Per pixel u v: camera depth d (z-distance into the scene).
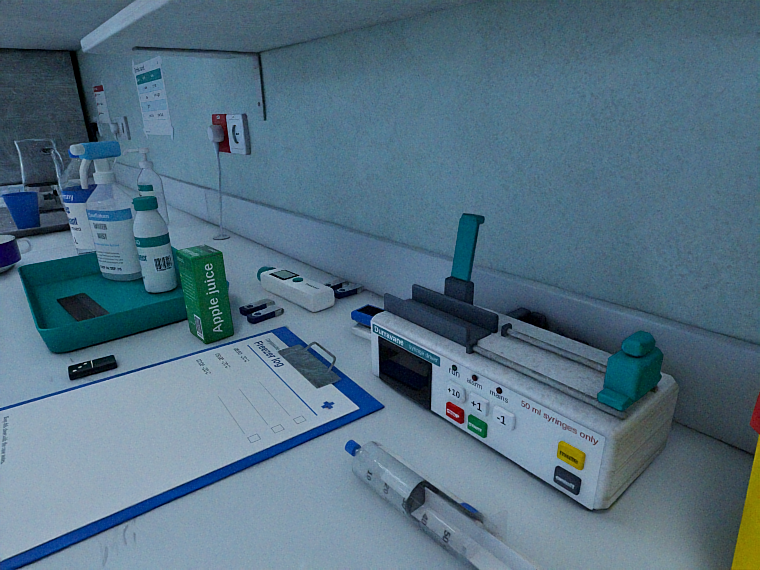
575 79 0.445
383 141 0.675
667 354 0.420
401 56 0.609
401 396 0.481
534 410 0.348
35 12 1.308
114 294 0.766
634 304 0.453
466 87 0.543
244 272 0.864
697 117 0.377
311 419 0.442
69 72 2.149
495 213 0.554
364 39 0.655
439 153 0.599
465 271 0.469
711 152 0.376
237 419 0.444
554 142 0.476
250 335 0.620
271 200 0.992
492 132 0.530
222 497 0.360
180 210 1.434
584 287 0.489
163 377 0.518
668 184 0.405
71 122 2.202
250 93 0.951
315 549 0.315
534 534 0.322
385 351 0.477
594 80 0.432
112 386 0.503
